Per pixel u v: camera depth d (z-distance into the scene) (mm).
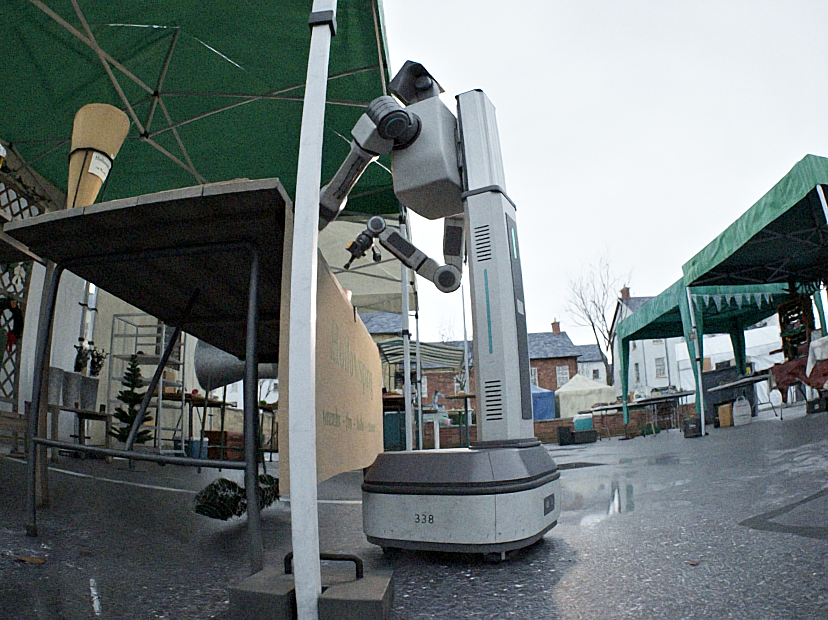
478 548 961
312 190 780
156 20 2655
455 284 1703
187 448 5072
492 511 970
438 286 1717
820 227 4346
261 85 3355
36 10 1901
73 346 3790
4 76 2265
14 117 2621
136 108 3380
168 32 2897
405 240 1756
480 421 1172
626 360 9070
